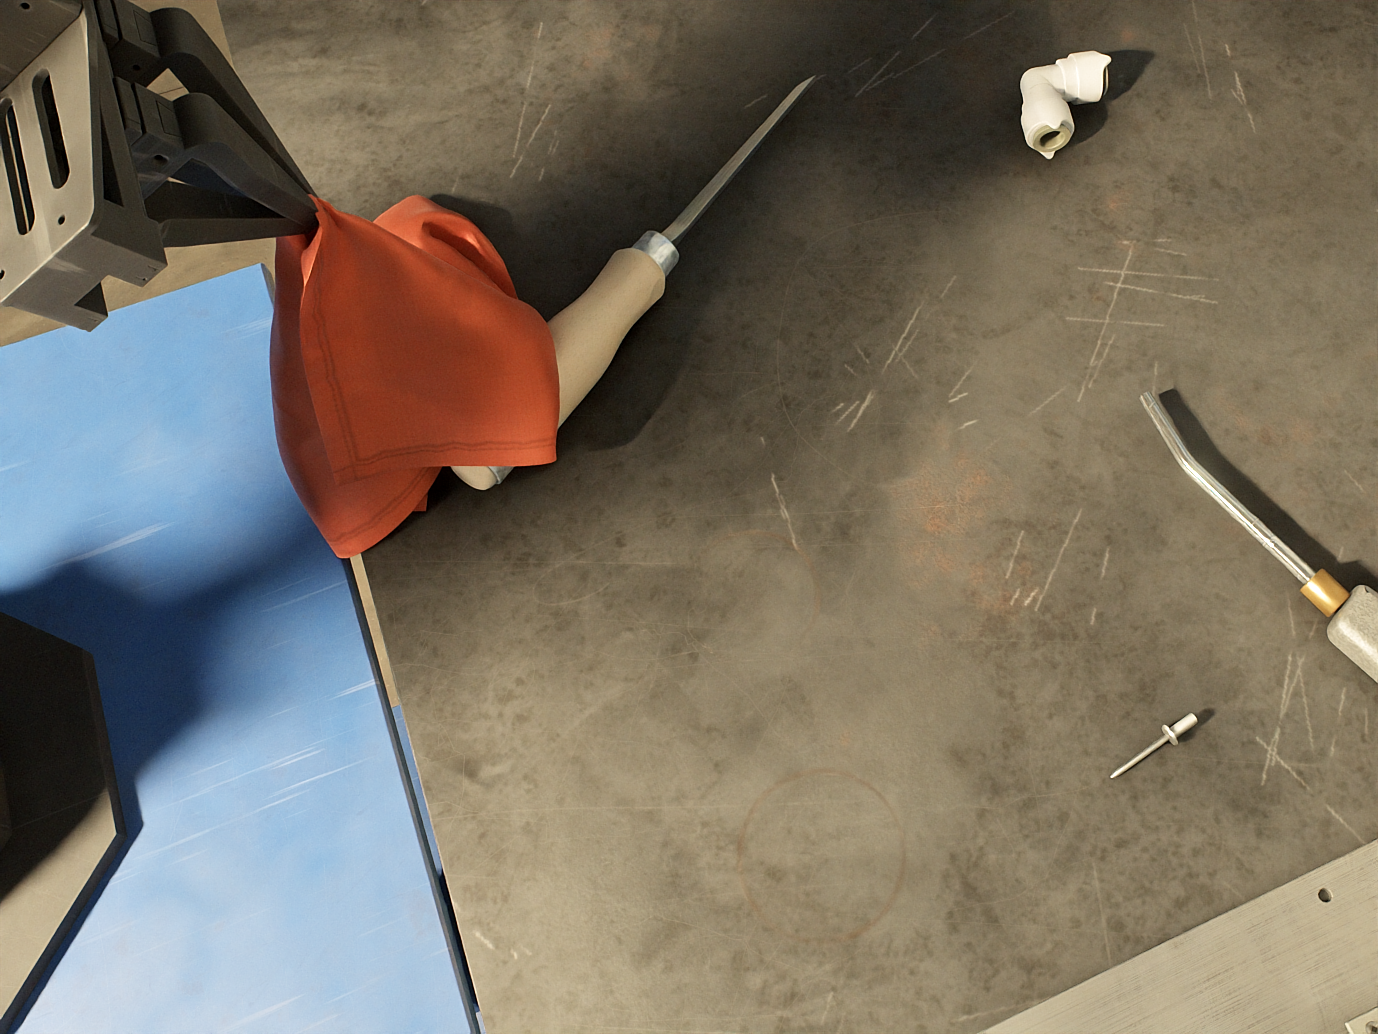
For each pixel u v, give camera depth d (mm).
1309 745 540
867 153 654
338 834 553
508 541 571
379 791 560
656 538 573
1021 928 511
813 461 588
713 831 524
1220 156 656
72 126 338
